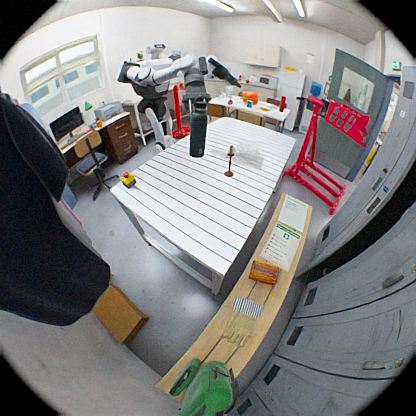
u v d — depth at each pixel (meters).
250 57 2.481
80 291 0.345
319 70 1.969
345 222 0.830
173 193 0.801
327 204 1.576
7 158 0.089
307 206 1.108
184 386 0.319
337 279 0.622
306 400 0.157
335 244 0.719
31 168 0.147
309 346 0.458
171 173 0.907
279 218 1.043
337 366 0.204
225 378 0.319
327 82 2.046
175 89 1.969
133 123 2.692
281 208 1.100
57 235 0.243
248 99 1.797
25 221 0.158
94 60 1.229
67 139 1.625
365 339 0.186
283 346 0.673
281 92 2.567
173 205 0.750
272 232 0.973
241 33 2.206
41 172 0.169
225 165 0.949
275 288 0.745
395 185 0.273
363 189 0.689
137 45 1.617
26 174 0.143
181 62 0.474
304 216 1.047
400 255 0.224
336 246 0.651
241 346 0.543
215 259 0.579
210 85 3.409
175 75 0.545
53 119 1.278
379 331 0.149
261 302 0.703
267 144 1.146
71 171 1.969
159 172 0.918
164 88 0.892
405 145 0.251
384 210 0.512
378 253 0.370
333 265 1.059
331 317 0.470
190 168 0.946
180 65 0.477
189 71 0.487
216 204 0.751
